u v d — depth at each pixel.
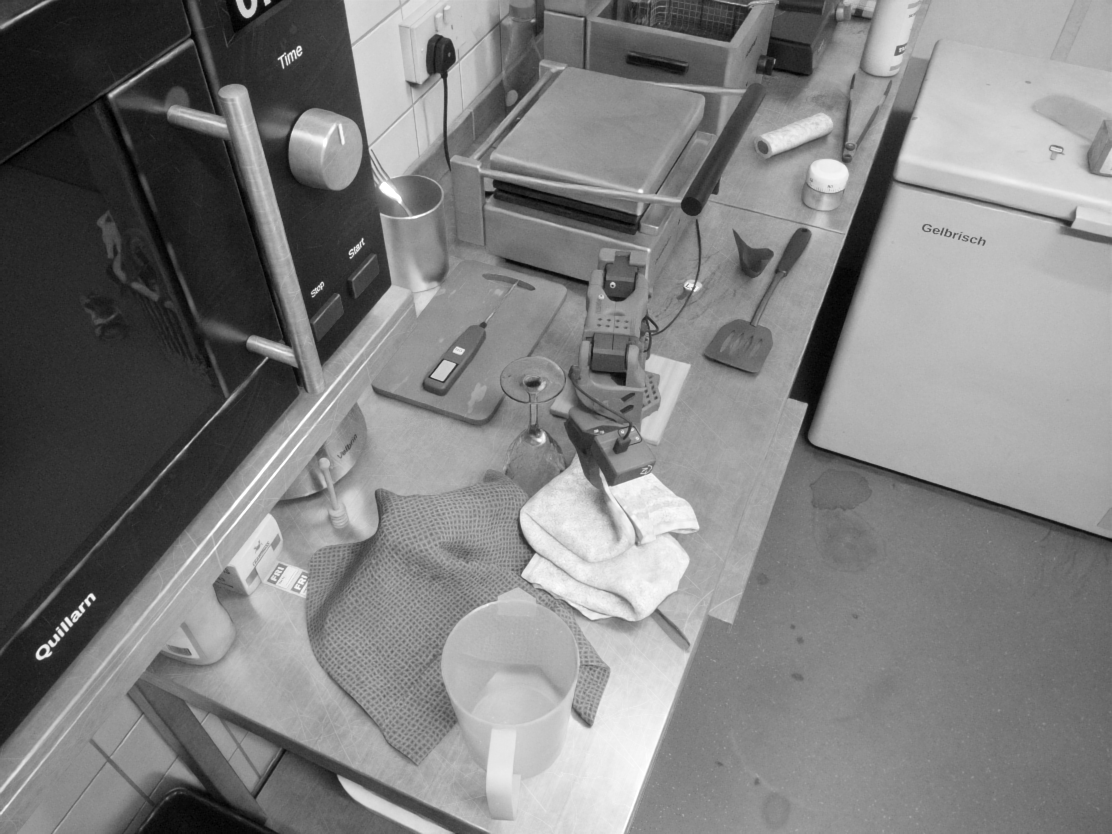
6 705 0.413
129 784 1.240
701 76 1.411
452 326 1.230
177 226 0.422
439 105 1.462
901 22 1.620
